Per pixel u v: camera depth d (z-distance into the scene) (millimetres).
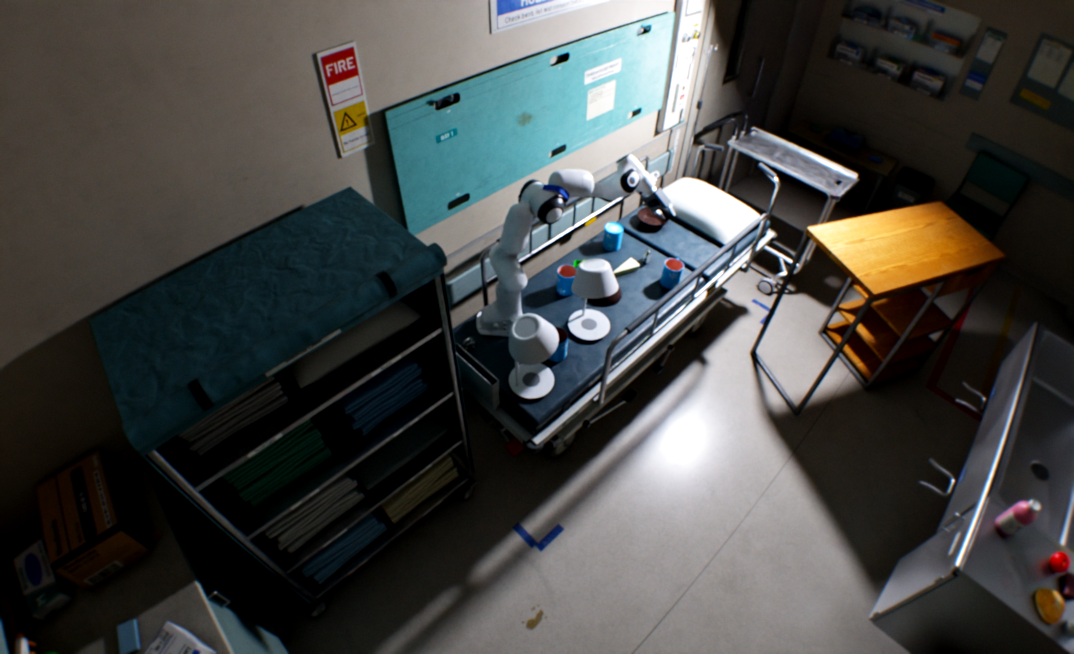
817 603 2151
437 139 1935
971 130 3438
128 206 1330
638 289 2563
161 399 1158
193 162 1400
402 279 1360
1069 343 1981
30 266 1207
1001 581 1332
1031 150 3149
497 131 2124
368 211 1653
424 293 1733
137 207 1349
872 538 2335
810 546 2341
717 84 3317
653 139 3084
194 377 1203
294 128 1564
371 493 2050
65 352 1389
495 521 2516
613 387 2650
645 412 2926
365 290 1313
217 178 1476
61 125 1105
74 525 1393
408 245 1526
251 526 1594
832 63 4034
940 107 3542
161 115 1271
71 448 1543
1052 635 1185
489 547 2426
